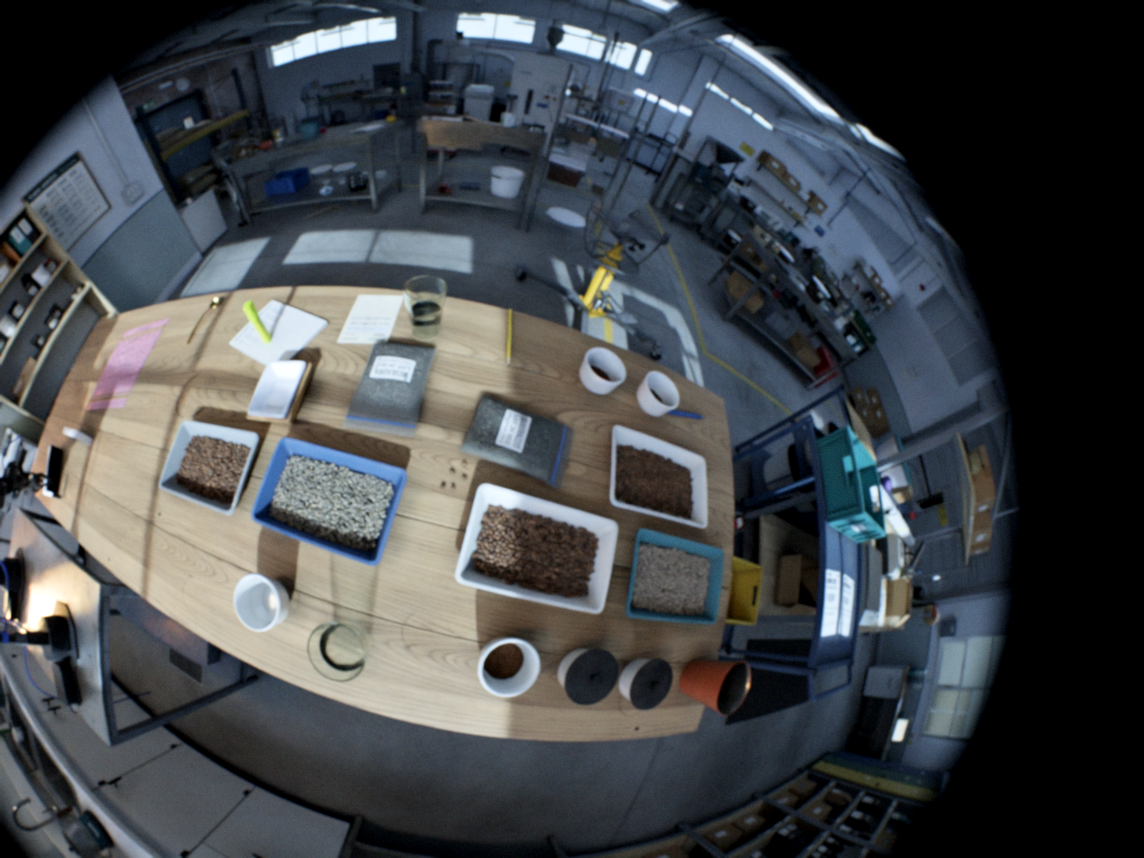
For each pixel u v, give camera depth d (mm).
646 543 519
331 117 3211
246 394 539
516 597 493
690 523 504
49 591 343
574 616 491
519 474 536
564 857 877
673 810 1109
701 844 766
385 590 482
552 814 1128
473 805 1134
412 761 1183
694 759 1208
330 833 847
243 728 1128
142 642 1143
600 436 564
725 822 921
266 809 829
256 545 479
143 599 994
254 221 2001
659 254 2185
